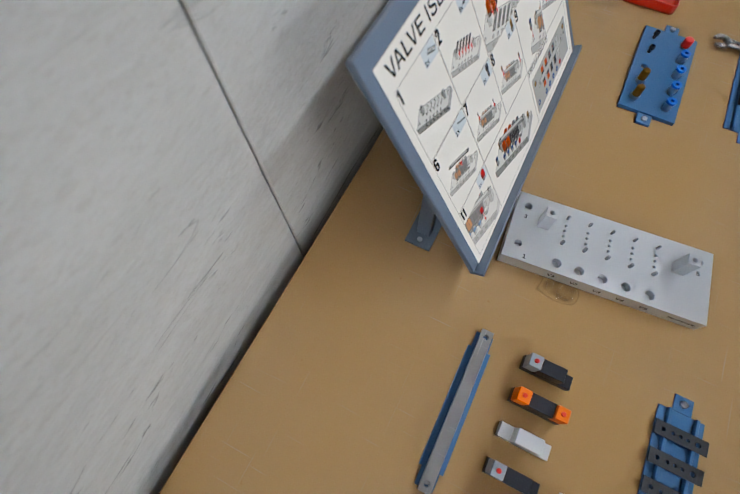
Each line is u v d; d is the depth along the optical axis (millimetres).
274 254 586
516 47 524
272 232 550
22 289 257
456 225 481
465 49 432
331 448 514
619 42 780
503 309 583
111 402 387
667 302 561
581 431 523
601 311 582
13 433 298
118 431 418
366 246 619
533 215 611
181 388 502
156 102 289
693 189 658
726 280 600
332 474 503
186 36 289
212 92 336
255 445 515
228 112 364
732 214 641
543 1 566
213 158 372
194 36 295
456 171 459
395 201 648
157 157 312
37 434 319
